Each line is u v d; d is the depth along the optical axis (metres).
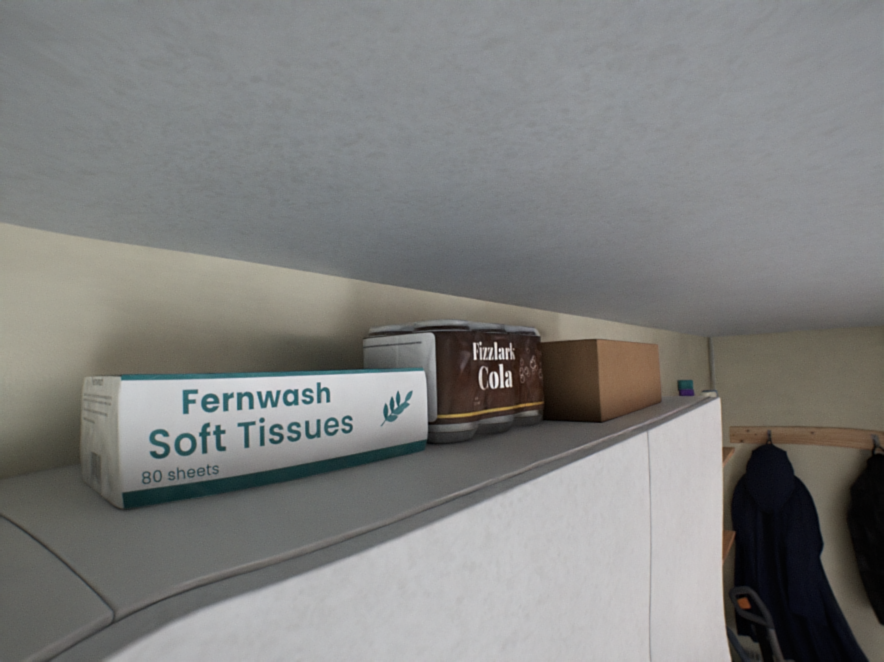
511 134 0.237
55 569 0.164
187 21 0.146
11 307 0.332
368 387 0.349
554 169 0.282
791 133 0.232
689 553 0.608
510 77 0.189
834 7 0.159
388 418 0.361
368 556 0.184
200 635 0.130
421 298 0.696
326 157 0.256
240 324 0.475
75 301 0.358
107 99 0.186
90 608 0.134
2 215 0.321
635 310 1.064
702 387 2.267
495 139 0.242
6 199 0.293
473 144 0.247
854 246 0.486
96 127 0.206
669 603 0.523
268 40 0.157
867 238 0.455
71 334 0.354
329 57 0.170
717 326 1.671
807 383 2.147
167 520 0.210
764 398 2.272
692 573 0.622
